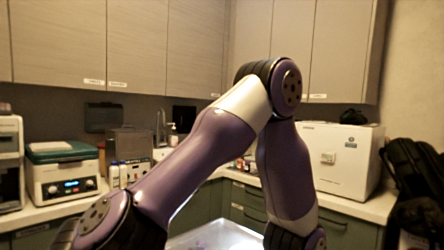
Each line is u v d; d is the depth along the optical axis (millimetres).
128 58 1454
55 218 1056
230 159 209
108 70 1374
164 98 2089
